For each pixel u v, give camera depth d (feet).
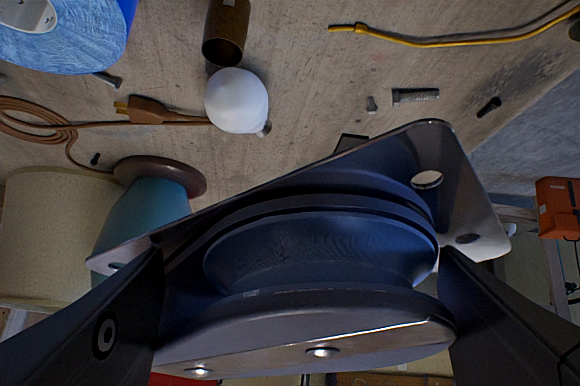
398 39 1.075
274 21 1.069
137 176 1.915
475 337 0.261
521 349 0.212
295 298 0.224
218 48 1.031
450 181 0.258
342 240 0.264
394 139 0.223
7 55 0.934
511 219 8.903
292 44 1.143
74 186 2.037
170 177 1.900
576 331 0.205
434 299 0.255
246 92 1.151
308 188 0.262
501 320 0.230
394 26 1.057
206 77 1.304
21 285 1.928
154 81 1.340
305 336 0.264
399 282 0.272
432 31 1.064
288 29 1.092
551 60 1.132
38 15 0.874
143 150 1.807
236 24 0.952
